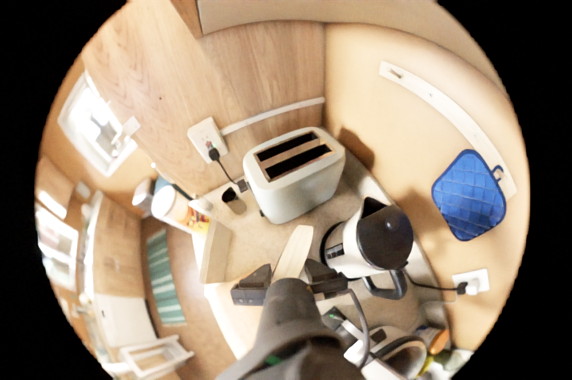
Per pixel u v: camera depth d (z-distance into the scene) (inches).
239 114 13.53
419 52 2.58
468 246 3.73
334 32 6.89
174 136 11.52
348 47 7.30
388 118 8.96
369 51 6.00
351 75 9.60
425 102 4.86
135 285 35.15
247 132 15.94
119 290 23.73
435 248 7.68
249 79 10.66
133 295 30.18
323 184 13.01
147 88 6.05
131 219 52.43
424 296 8.16
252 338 9.98
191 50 5.75
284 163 12.42
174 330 31.80
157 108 8.17
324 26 6.98
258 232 16.86
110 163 31.36
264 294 5.61
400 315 8.87
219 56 7.48
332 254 11.22
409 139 7.95
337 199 17.76
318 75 12.59
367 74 7.99
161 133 10.33
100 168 25.65
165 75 6.27
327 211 17.14
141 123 8.06
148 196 43.53
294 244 9.14
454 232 4.98
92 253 16.94
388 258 6.15
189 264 48.80
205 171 17.53
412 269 10.53
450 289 4.53
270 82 11.76
